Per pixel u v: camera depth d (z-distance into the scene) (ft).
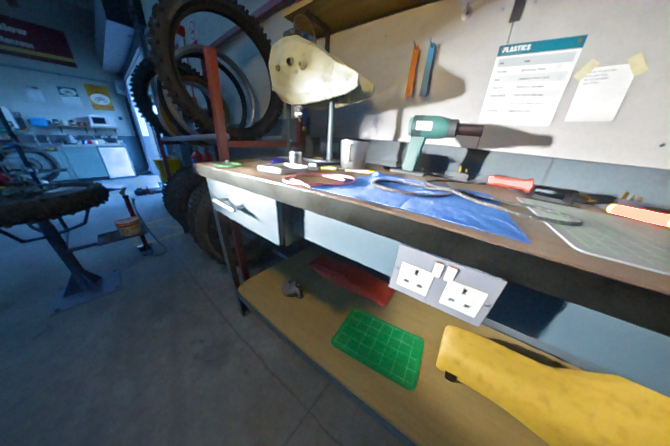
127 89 13.631
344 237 1.320
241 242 3.362
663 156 1.300
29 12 9.783
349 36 2.550
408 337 2.517
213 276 4.441
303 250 4.524
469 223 0.756
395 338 2.500
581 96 1.478
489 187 1.842
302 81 1.997
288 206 1.537
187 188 4.430
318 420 2.128
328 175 1.586
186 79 3.742
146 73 3.869
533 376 1.605
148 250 5.142
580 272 0.491
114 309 3.272
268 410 2.182
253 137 3.576
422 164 2.687
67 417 1.858
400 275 0.973
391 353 2.297
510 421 1.633
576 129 1.567
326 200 1.040
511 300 0.796
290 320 2.702
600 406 1.294
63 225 3.777
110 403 2.032
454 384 1.960
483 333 2.582
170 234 6.201
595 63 1.366
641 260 0.527
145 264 4.606
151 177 15.553
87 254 4.769
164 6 2.001
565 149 1.657
